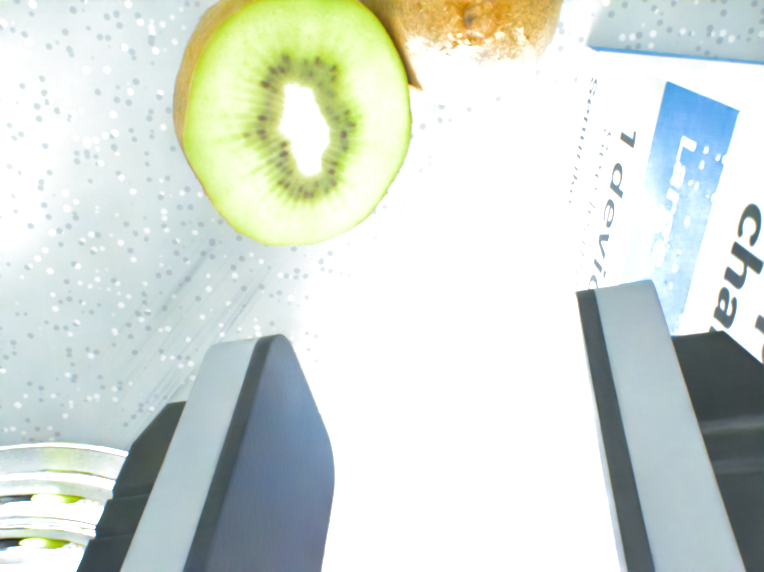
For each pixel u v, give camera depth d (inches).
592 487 10.28
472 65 7.14
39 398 9.55
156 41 8.12
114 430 9.75
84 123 8.40
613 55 7.50
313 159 7.32
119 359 9.40
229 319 9.26
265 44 6.60
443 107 8.45
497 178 8.75
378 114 7.41
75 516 9.16
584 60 8.21
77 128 8.42
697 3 8.16
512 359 9.57
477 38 6.92
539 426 9.93
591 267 7.38
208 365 3.05
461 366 9.58
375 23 6.95
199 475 2.60
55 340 9.29
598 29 8.21
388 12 7.07
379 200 7.88
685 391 2.40
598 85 7.66
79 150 8.50
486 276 9.17
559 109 8.50
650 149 6.20
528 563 10.70
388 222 8.90
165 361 9.43
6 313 9.15
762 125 4.58
